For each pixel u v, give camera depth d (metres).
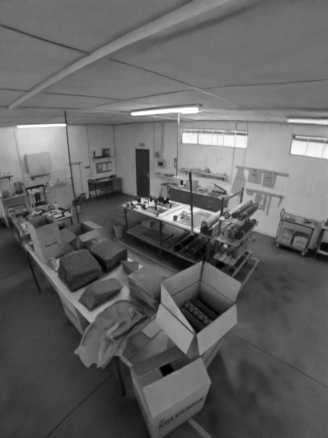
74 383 1.956
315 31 0.707
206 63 1.152
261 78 1.349
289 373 2.033
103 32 0.780
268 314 2.880
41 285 3.417
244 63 1.096
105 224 5.922
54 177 6.872
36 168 6.033
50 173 6.714
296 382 1.940
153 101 2.699
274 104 2.290
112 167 8.750
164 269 4.003
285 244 4.566
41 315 2.799
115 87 1.826
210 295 1.936
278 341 2.432
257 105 2.504
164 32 0.708
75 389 1.899
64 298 2.488
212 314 1.805
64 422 1.632
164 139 6.700
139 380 1.515
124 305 1.760
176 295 1.829
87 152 7.611
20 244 4.363
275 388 1.900
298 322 2.690
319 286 3.385
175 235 4.856
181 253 4.087
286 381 1.957
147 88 1.903
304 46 0.824
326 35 0.727
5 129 5.222
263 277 3.721
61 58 1.032
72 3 0.594
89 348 1.508
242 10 0.618
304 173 4.293
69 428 1.595
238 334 2.587
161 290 1.641
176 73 1.393
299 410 1.710
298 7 0.586
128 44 0.814
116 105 3.008
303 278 3.627
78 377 2.020
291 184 4.572
